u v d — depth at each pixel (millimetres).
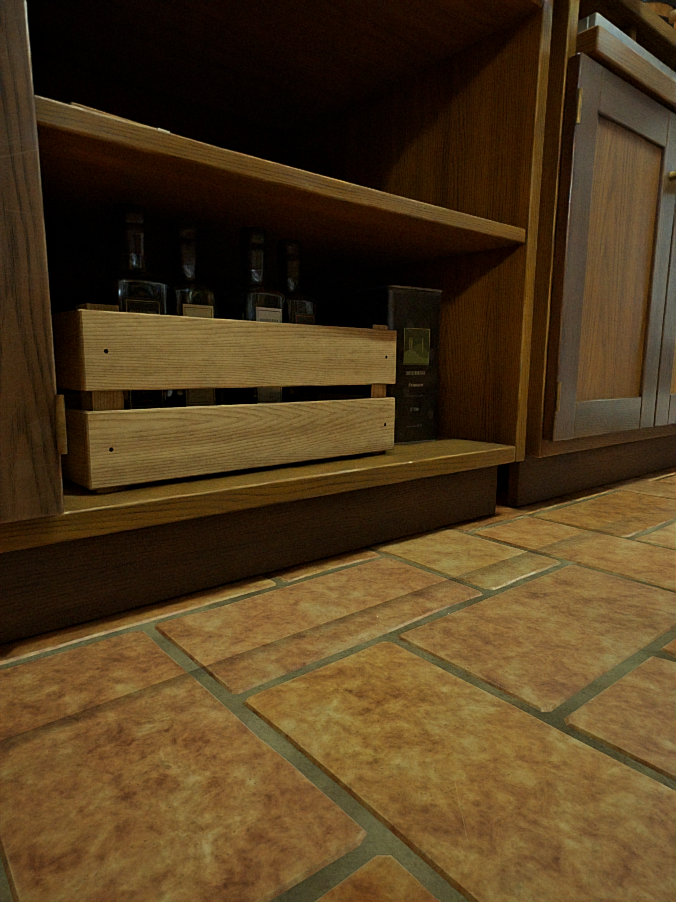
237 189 586
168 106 1069
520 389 867
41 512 442
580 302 905
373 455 776
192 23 832
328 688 431
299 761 356
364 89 1020
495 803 322
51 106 439
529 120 819
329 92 1032
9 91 400
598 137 893
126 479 546
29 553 497
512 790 331
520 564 701
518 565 698
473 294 913
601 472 1146
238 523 626
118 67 958
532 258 846
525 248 839
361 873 278
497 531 837
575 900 266
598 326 963
